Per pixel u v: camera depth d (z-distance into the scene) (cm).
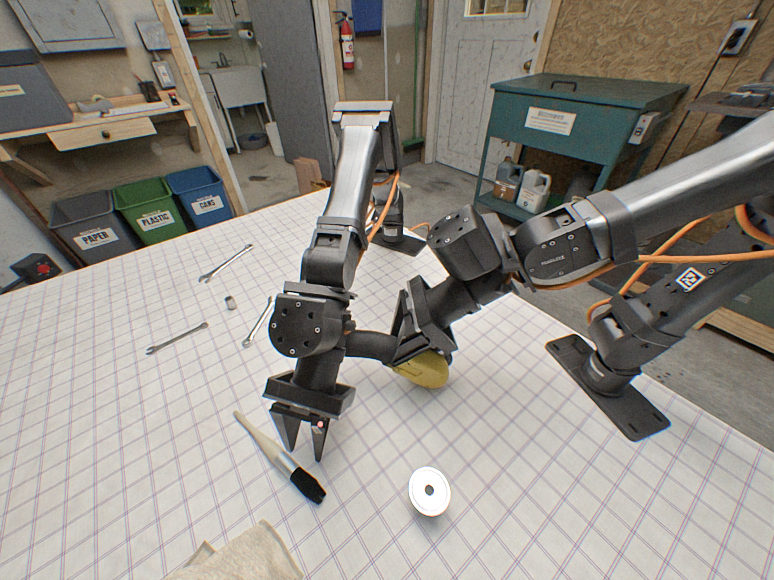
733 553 35.0
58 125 142.0
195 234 95.0
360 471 43.1
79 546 38.1
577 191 196.0
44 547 38.2
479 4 332.1
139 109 160.5
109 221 167.2
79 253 167.1
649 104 132.5
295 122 300.2
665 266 178.1
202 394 53.3
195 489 42.3
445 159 321.7
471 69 257.0
